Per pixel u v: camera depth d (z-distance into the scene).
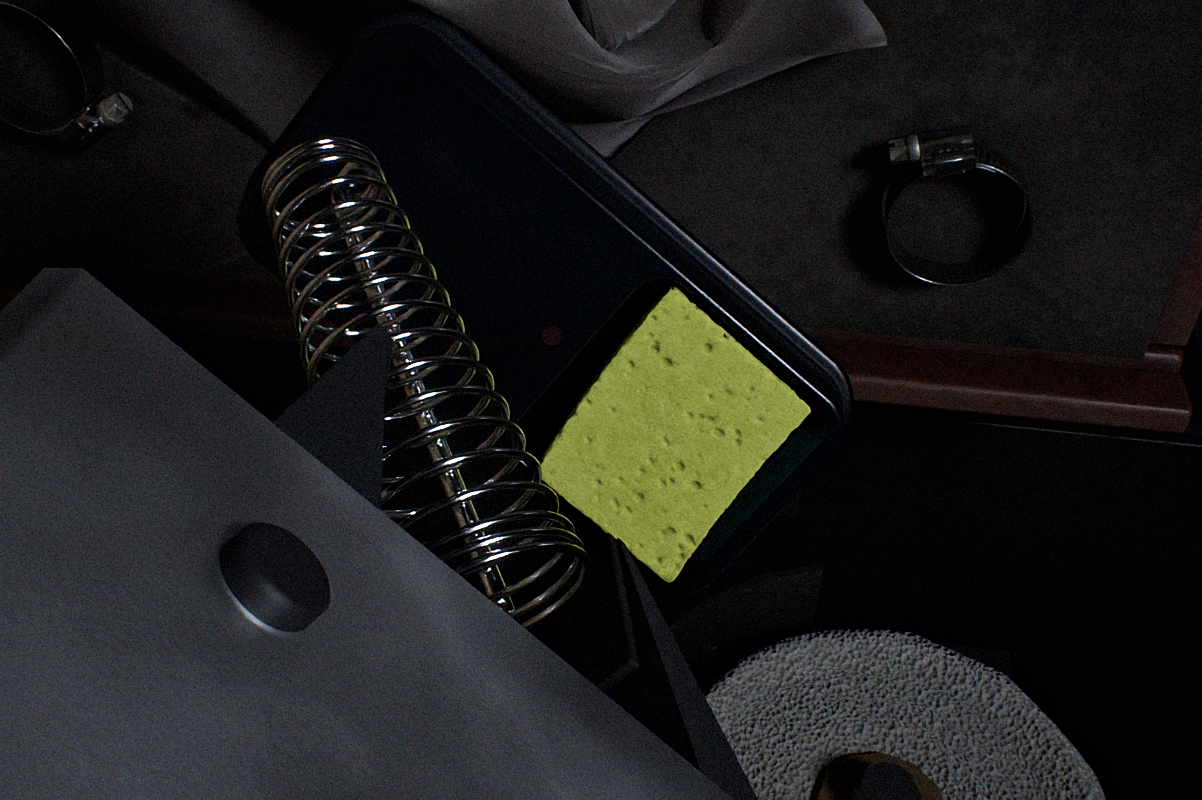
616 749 0.082
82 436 0.059
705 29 0.323
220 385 0.073
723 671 0.438
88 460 0.058
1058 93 0.359
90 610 0.051
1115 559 0.551
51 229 0.451
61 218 0.447
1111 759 0.650
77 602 0.050
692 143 0.388
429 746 0.064
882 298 0.416
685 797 0.086
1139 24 0.342
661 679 0.153
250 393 0.564
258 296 0.445
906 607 0.594
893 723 0.426
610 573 0.176
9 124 0.423
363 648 0.066
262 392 0.563
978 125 0.369
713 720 0.154
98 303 0.068
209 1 0.351
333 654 0.063
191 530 0.060
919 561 0.572
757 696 0.435
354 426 0.129
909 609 0.595
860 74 0.364
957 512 0.547
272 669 0.058
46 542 0.051
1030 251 0.395
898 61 0.360
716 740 0.149
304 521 0.070
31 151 0.429
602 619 0.169
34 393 0.058
